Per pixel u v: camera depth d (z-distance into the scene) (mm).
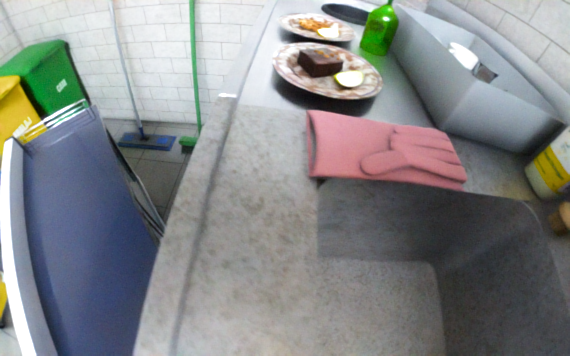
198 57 1100
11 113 686
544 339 192
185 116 1453
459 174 260
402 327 423
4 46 760
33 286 328
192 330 157
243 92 333
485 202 292
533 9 323
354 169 255
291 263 199
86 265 392
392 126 311
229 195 231
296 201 236
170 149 1363
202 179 222
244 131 285
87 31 911
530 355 203
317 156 262
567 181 235
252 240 207
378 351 393
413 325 426
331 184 266
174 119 1477
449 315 414
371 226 369
